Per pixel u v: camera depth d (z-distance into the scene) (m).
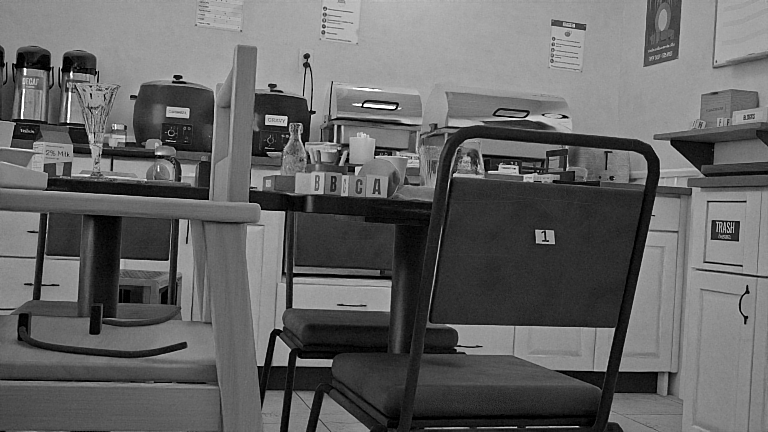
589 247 1.412
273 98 3.964
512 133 1.327
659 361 4.130
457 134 1.309
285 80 4.361
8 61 4.051
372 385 1.512
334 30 4.414
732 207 3.018
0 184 1.005
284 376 3.779
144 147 3.905
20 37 4.062
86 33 4.132
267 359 2.516
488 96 4.175
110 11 4.157
